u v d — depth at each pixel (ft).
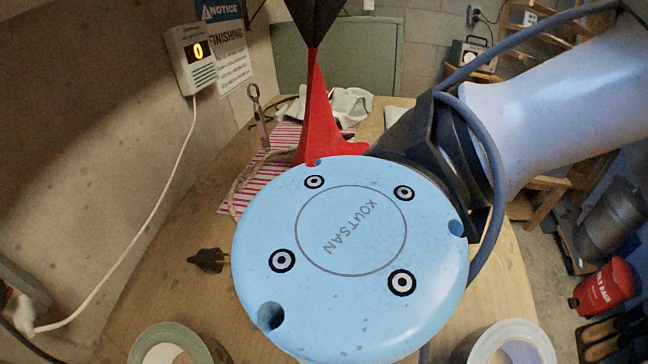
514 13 2.239
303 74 2.402
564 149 0.225
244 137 1.769
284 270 0.198
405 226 0.225
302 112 1.793
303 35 0.780
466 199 0.375
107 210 0.731
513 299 0.651
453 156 0.360
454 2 2.548
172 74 1.028
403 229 0.223
